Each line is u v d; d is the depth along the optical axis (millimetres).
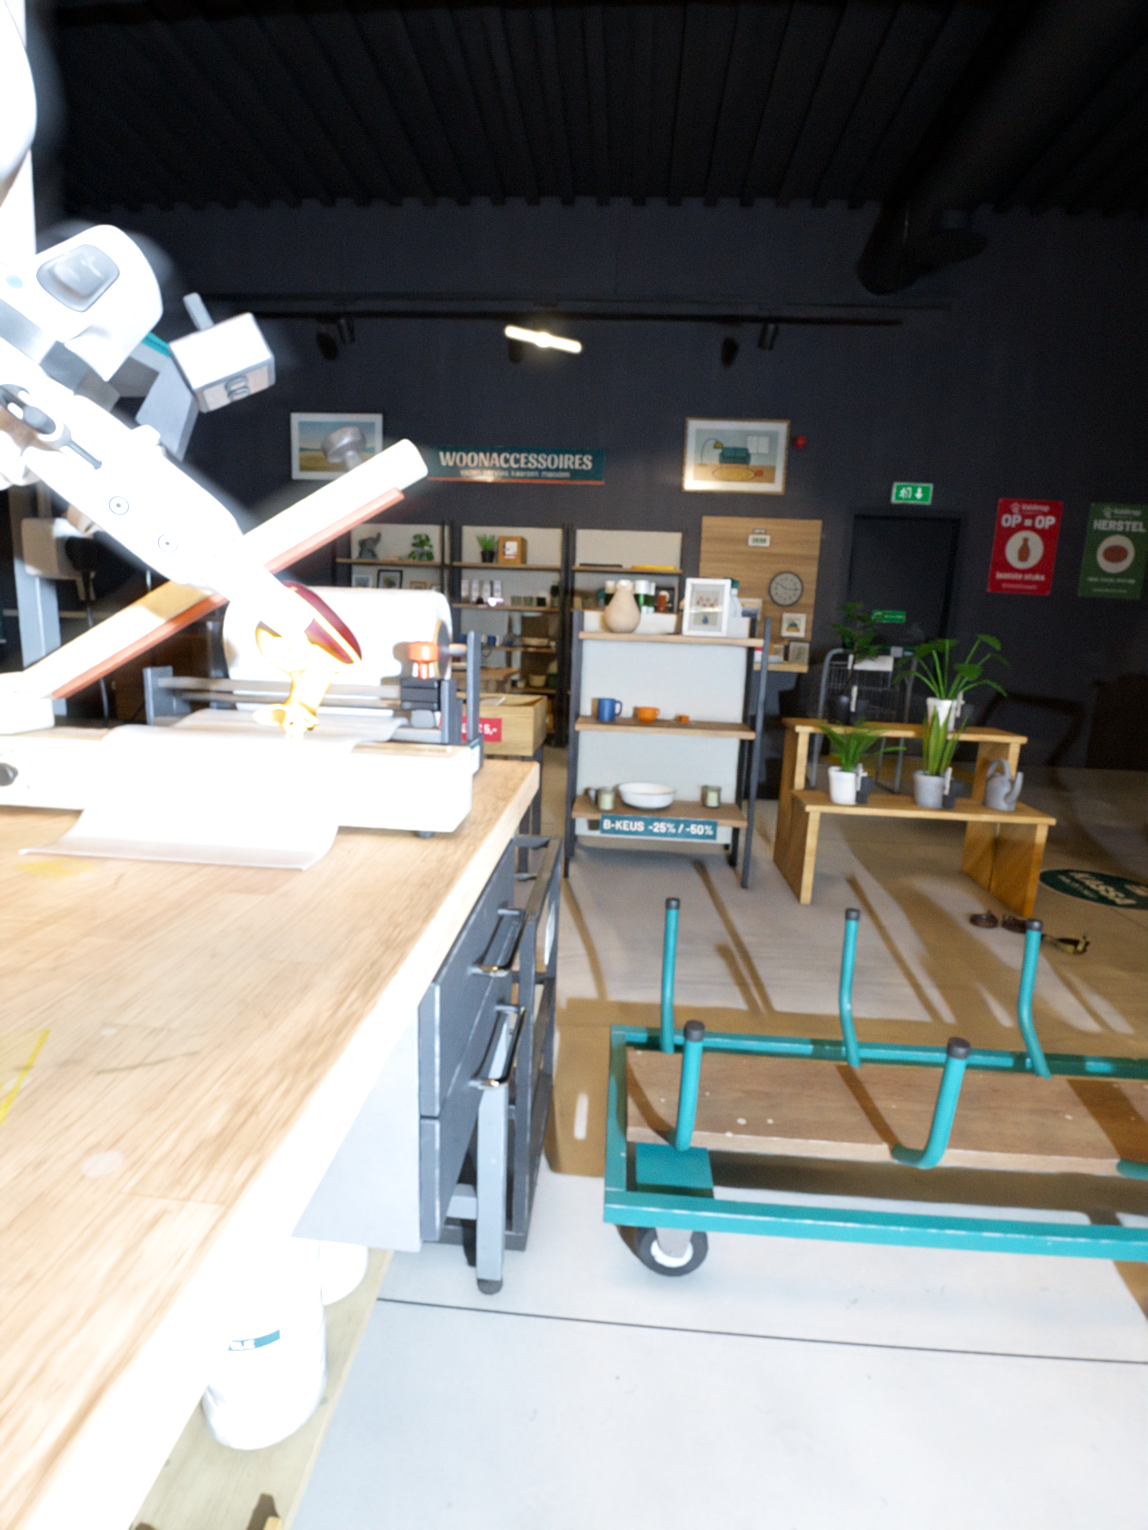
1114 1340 1133
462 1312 1157
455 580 6842
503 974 750
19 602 1027
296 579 6948
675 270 6205
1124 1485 925
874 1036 2027
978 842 3364
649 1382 1056
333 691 818
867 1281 1239
